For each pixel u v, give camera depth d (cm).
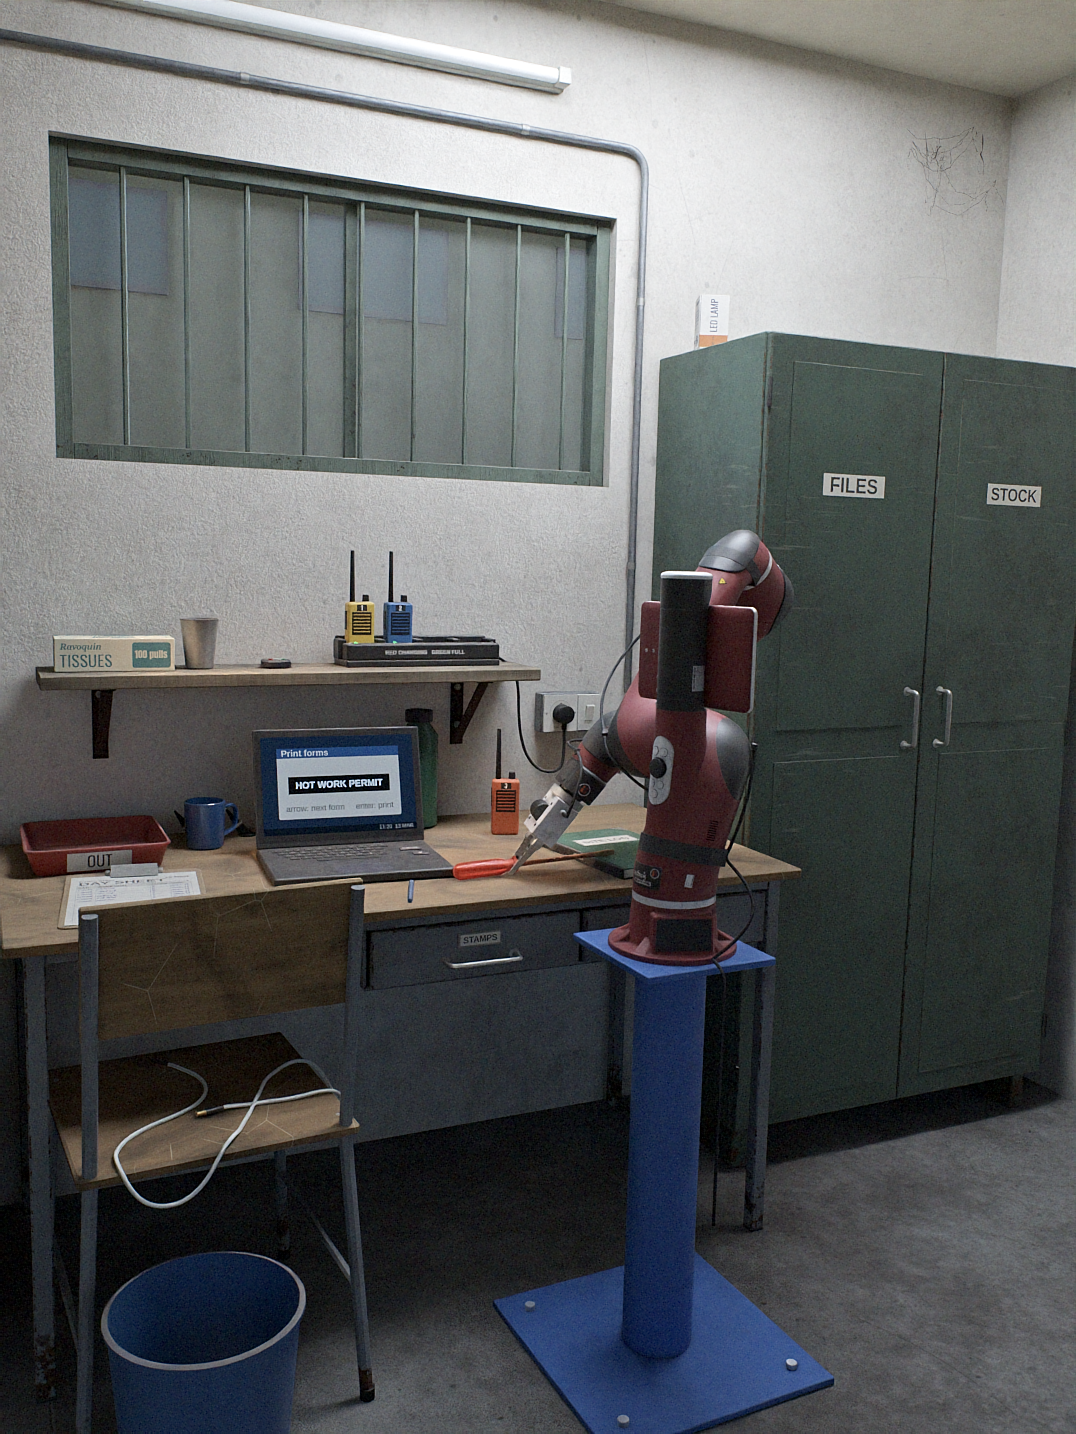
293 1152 274.9
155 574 247.3
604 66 273.1
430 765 262.6
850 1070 279.8
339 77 249.9
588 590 287.7
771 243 296.2
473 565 275.1
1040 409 278.4
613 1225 248.8
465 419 273.9
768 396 248.1
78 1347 174.7
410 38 254.8
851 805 270.3
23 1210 246.6
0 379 231.4
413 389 268.1
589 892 219.1
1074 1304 225.9
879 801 273.4
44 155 229.7
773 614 235.5
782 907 266.0
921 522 268.7
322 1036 274.3
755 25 281.1
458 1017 287.6
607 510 287.1
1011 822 290.7
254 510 253.7
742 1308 219.9
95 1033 168.9
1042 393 278.1
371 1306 219.9
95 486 240.6
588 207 275.7
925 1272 234.9
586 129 273.2
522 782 286.8
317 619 262.0
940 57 296.1
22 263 230.4
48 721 242.4
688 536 278.0
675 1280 204.1
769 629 238.3
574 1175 268.6
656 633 203.2
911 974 284.0
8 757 240.2
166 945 172.5
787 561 255.3
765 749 259.2
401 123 256.2
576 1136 286.8
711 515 269.1
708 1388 198.4
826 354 253.1
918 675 273.8
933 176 313.3
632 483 287.0
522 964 217.8
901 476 264.7
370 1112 281.4
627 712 213.3
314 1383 199.2
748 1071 268.0
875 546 264.2
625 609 292.3
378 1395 196.7
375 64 252.5
